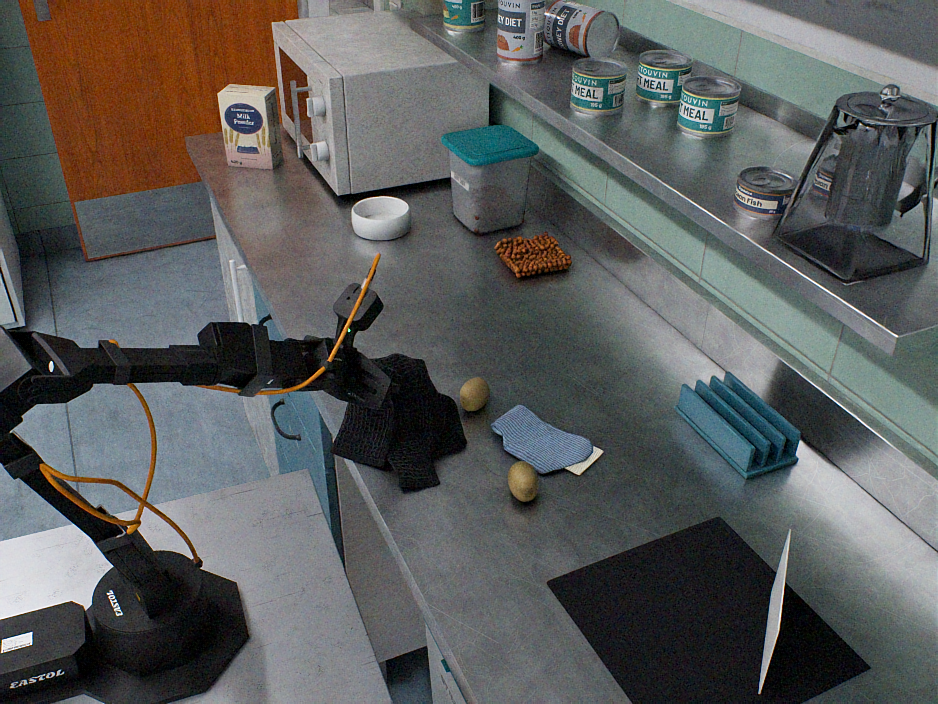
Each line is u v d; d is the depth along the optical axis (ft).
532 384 4.627
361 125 6.175
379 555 5.778
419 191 6.574
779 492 3.980
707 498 3.944
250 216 6.209
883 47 3.479
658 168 3.608
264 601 3.807
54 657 3.356
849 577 3.579
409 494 3.948
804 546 3.715
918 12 3.306
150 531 4.134
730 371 4.697
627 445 4.235
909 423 3.780
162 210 11.818
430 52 6.385
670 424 4.367
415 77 6.156
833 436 4.102
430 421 4.171
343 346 3.639
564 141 5.909
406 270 5.601
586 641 3.314
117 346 3.019
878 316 2.695
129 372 2.957
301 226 6.089
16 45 10.617
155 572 3.280
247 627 3.695
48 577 3.904
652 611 3.427
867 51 3.552
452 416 4.317
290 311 5.191
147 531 4.134
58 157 11.449
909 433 3.792
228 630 3.646
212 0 10.774
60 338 2.933
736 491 3.982
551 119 4.188
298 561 3.992
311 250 5.807
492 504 3.901
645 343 4.950
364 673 3.519
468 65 4.896
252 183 6.665
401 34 6.763
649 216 5.201
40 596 3.818
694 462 4.140
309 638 3.653
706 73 4.433
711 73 4.399
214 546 4.062
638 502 3.920
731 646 3.298
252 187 6.606
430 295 5.354
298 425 5.766
